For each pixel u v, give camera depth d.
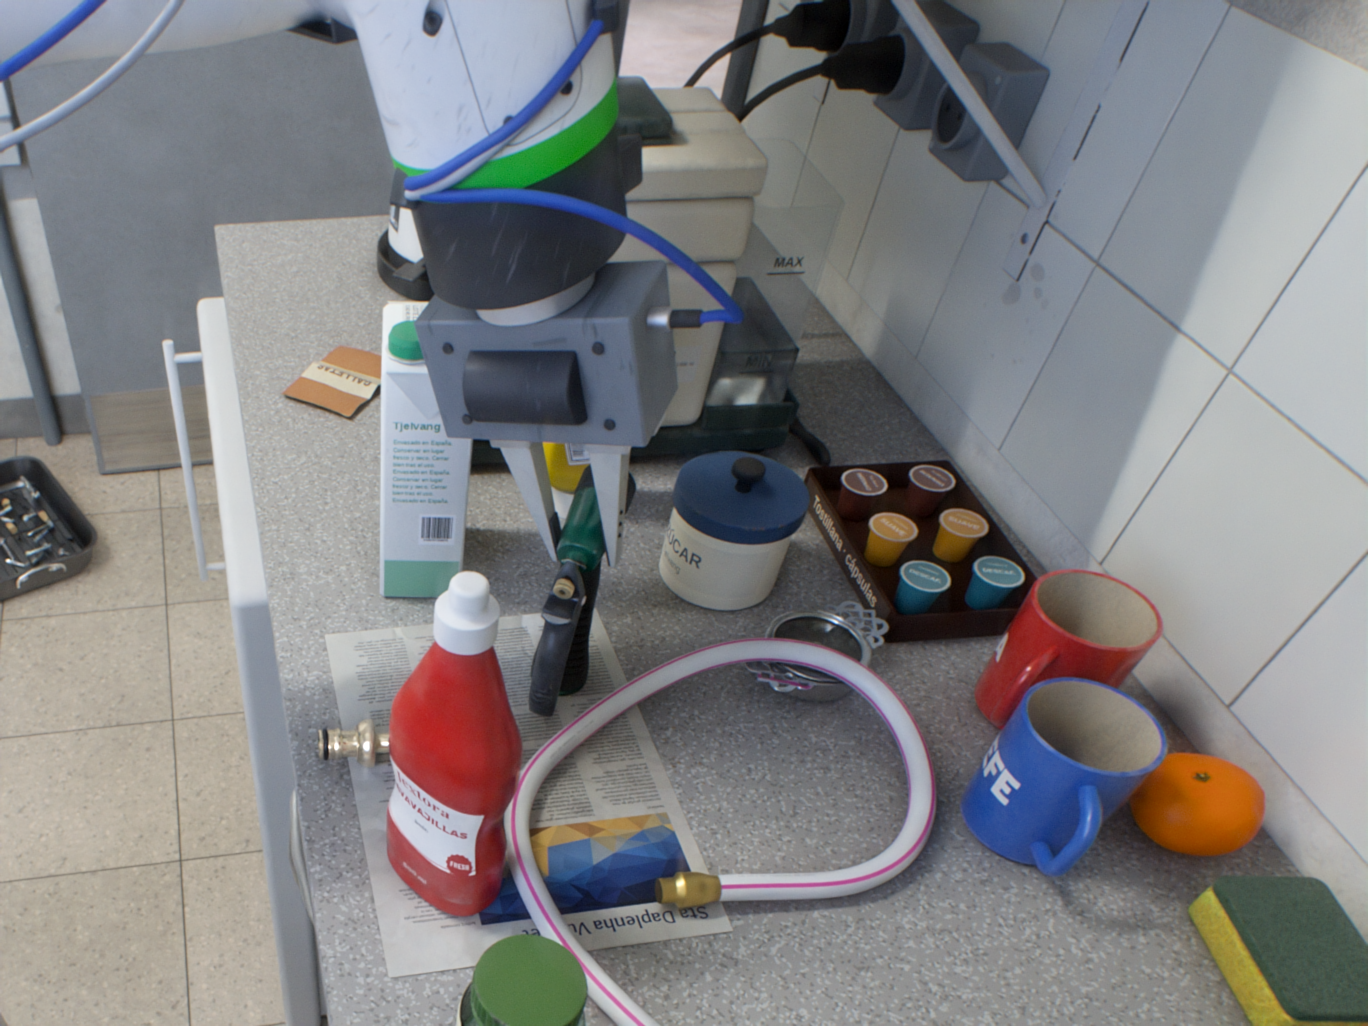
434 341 0.567
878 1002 0.606
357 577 0.831
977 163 0.822
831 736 0.733
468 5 0.405
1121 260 0.740
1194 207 0.681
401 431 0.704
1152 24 0.695
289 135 1.987
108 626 2.148
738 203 0.766
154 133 1.942
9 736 1.962
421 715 0.533
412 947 0.624
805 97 1.091
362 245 1.179
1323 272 0.607
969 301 0.893
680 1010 0.602
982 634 0.793
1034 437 0.839
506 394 0.552
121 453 2.420
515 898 0.646
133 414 2.353
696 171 0.744
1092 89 0.744
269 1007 1.626
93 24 0.472
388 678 0.761
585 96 0.442
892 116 0.906
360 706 0.744
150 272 2.128
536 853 0.667
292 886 1.259
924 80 0.866
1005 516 0.887
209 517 2.371
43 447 2.530
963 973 0.619
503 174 0.453
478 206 0.467
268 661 0.973
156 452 2.435
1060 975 0.618
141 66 1.859
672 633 0.795
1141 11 0.699
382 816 0.684
